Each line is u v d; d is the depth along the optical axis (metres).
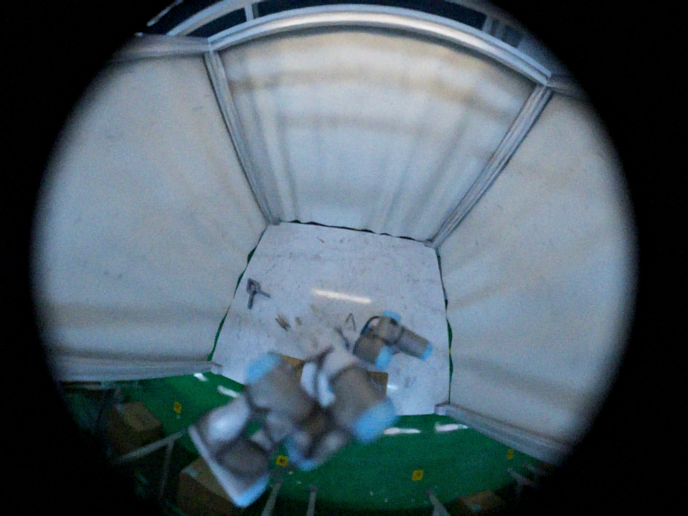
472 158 0.431
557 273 0.198
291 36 0.210
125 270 0.223
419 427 0.844
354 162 0.591
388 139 0.476
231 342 0.599
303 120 0.464
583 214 0.132
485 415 0.281
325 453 0.122
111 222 0.174
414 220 0.807
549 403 0.130
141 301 0.273
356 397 0.155
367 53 0.242
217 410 0.176
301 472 0.664
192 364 0.411
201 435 0.134
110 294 0.187
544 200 0.233
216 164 0.467
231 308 0.685
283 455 0.736
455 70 0.216
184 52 0.142
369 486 0.593
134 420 0.500
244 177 0.655
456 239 0.714
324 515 0.443
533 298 0.263
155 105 0.177
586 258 0.127
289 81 0.333
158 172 0.263
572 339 0.134
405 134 0.440
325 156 0.583
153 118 0.191
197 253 0.480
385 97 0.349
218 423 0.152
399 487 0.564
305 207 0.881
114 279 0.197
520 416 0.179
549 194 0.215
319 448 0.124
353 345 0.377
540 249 0.259
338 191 0.735
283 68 0.294
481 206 0.523
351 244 0.898
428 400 0.475
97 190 0.129
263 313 0.681
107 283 0.180
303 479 0.630
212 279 0.567
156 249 0.308
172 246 0.366
